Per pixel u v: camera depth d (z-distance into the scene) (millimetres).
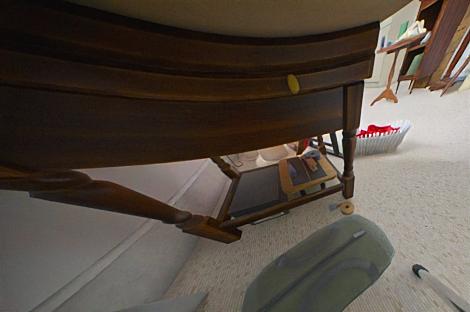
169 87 173
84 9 148
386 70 2601
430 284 215
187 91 177
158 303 261
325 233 298
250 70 182
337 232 285
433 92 1654
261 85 190
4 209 295
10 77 161
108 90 169
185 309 281
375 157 771
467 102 1173
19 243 289
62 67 160
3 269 276
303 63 192
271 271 256
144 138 212
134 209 270
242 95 190
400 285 306
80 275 306
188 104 198
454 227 396
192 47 162
